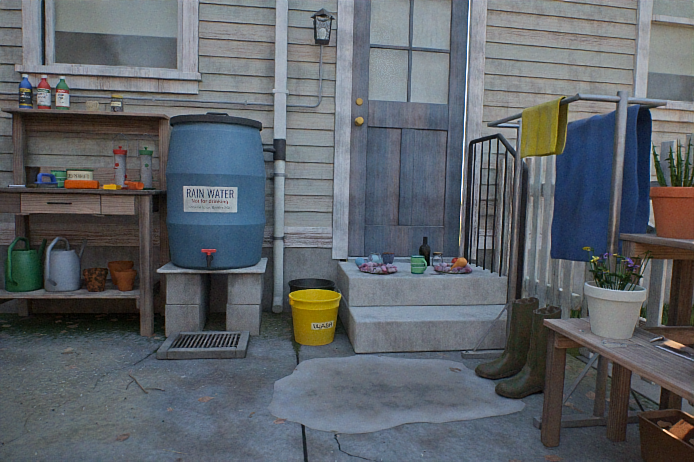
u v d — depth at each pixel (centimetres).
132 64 351.2
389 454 153.3
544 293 281.4
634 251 154.9
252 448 154.6
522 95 345.2
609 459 152.1
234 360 234.4
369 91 337.5
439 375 221.1
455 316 260.8
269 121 320.7
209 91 314.1
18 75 295.8
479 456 153.1
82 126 297.6
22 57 292.9
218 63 312.9
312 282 318.3
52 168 297.3
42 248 292.5
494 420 178.1
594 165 203.0
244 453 151.5
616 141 167.1
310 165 327.8
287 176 320.8
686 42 374.6
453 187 346.5
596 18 347.4
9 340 252.4
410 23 332.2
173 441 157.2
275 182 314.6
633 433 169.4
